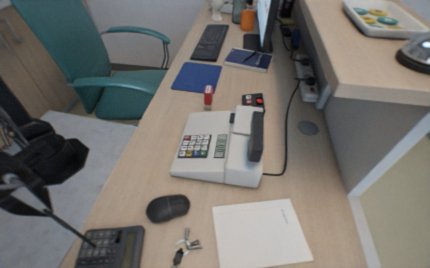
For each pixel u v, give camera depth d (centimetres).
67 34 105.9
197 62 107.9
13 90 139.2
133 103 130.2
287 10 147.8
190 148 64.6
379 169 50.3
